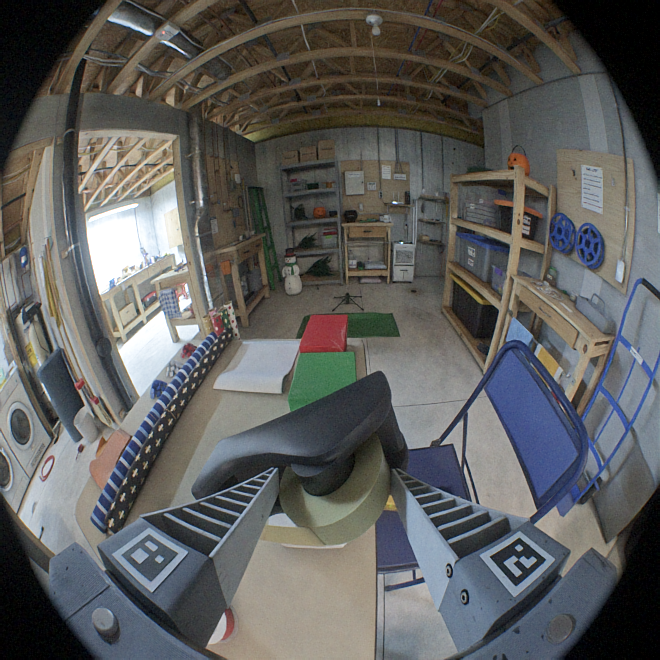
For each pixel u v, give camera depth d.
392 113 2.121
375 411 0.102
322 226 3.483
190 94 1.089
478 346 1.699
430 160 2.752
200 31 0.497
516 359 0.427
